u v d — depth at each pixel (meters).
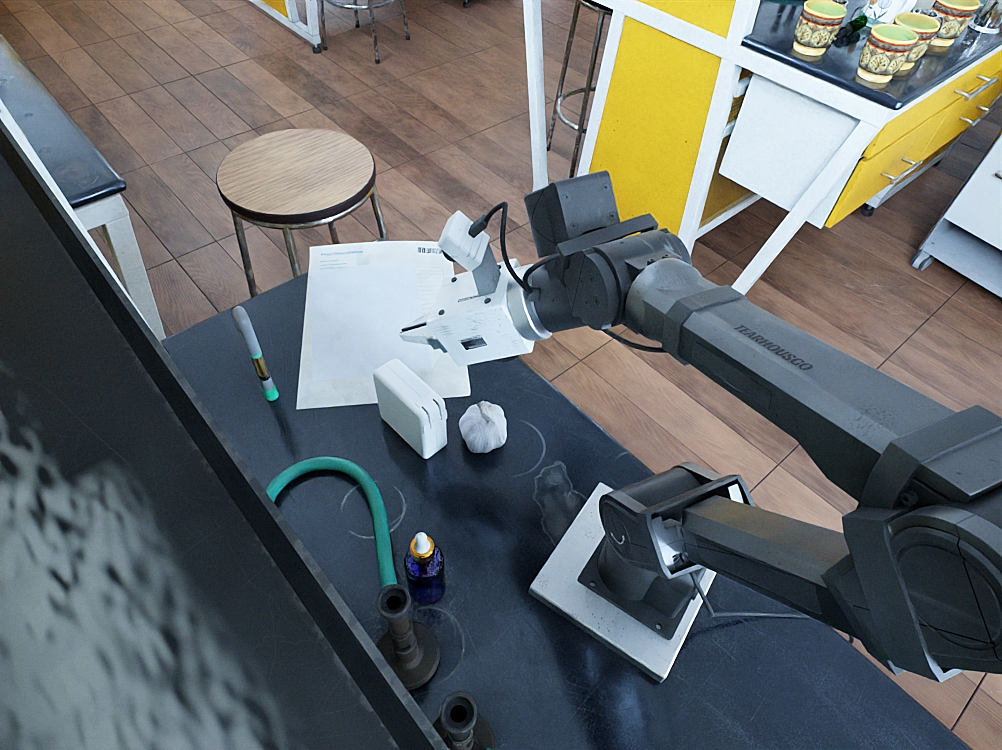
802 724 0.551
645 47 1.675
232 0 3.472
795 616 0.606
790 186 1.596
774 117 1.539
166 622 0.256
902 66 1.366
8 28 3.162
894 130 1.425
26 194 0.432
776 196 1.639
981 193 1.919
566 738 0.538
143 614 0.258
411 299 0.868
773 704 0.560
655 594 0.569
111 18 3.275
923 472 0.248
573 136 2.694
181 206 2.297
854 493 0.285
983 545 0.216
